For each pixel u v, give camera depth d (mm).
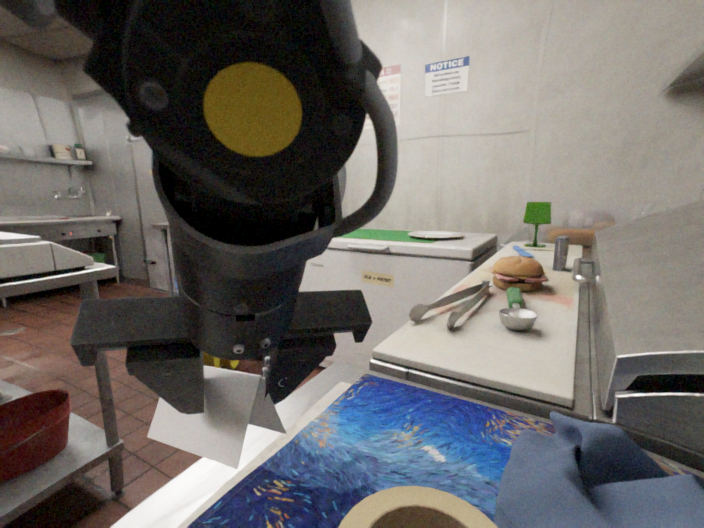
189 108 89
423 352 527
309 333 214
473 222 2408
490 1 2139
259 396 263
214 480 327
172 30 79
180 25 78
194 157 100
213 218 118
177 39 80
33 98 4471
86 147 4745
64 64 4569
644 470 303
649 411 373
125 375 2433
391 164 103
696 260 627
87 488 1546
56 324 3405
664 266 643
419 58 2395
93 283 1304
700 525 246
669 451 375
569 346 539
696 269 583
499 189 2291
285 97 91
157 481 1546
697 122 1838
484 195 2343
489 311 693
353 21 78
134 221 4489
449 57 2299
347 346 2278
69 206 4779
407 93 2477
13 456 1329
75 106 4662
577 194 2084
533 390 430
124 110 99
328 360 2380
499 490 297
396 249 1977
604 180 2010
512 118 2182
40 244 1159
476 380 464
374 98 91
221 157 100
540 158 2145
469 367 482
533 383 441
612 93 1940
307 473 332
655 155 1903
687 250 700
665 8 1849
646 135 1906
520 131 2173
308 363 239
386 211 2715
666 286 545
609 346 442
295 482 322
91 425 1561
